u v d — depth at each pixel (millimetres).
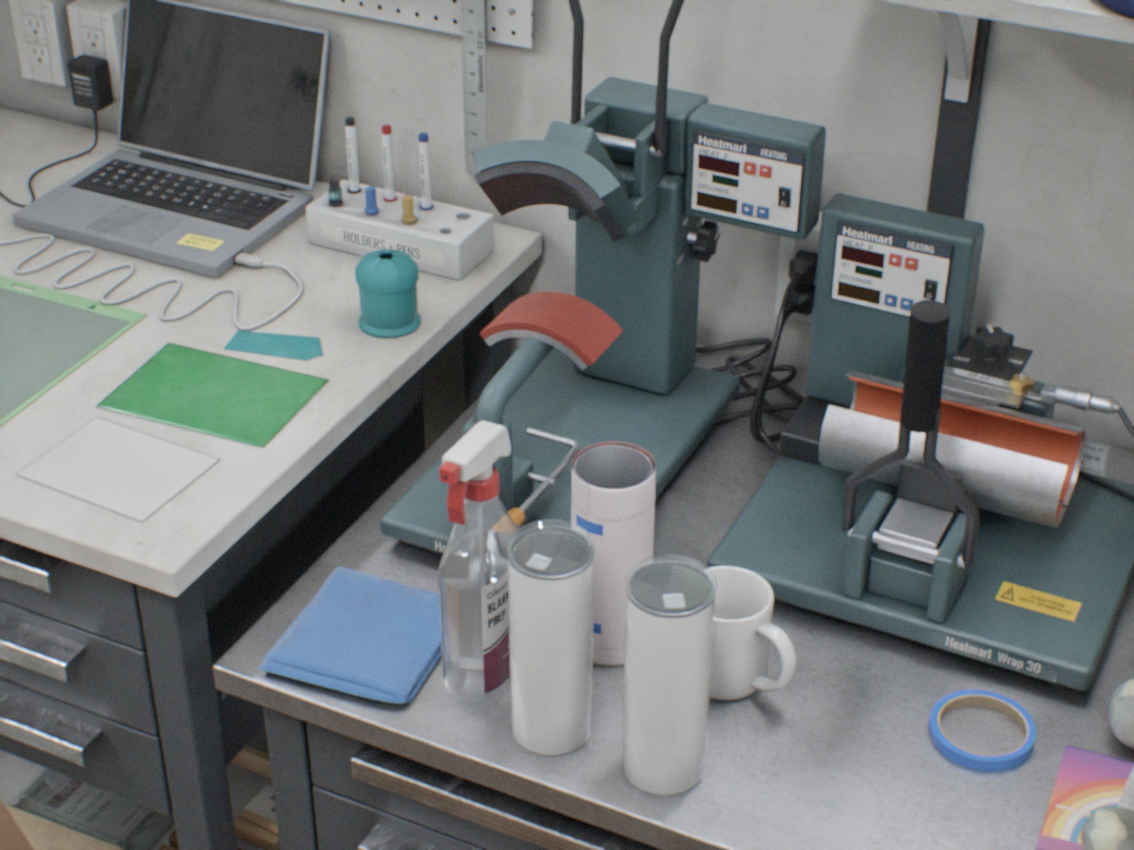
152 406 1935
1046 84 1898
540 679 1599
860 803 1602
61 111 2541
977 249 1850
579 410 2052
